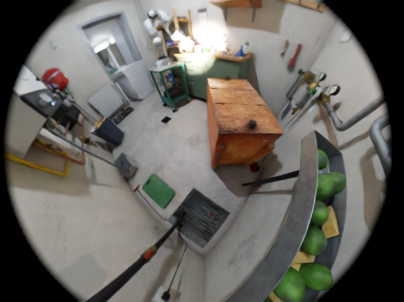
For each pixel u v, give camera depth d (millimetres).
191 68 1081
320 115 303
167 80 1978
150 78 1809
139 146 1243
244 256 299
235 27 578
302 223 90
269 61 723
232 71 822
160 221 773
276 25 326
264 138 459
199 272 369
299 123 541
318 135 171
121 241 304
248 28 519
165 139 1256
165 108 1603
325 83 249
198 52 904
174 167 1055
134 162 1125
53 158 231
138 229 495
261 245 279
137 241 387
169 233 518
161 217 789
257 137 452
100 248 177
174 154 1134
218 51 914
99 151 934
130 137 1352
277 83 878
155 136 1300
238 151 632
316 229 72
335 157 141
